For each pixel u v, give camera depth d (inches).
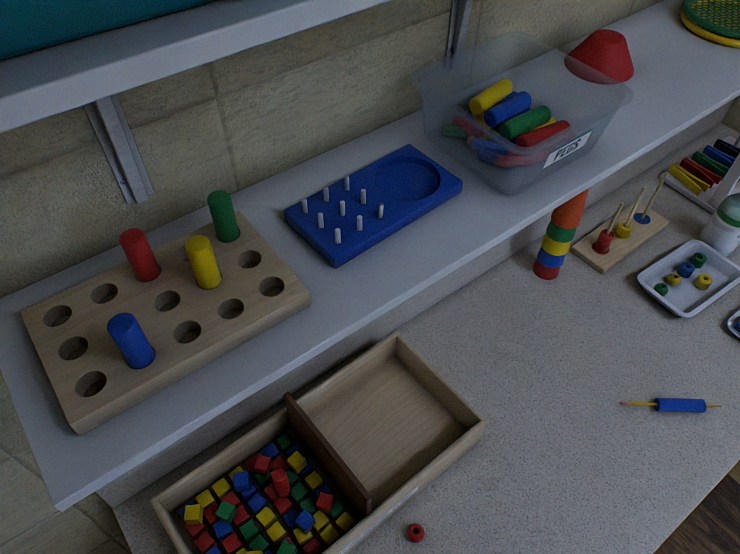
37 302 23.73
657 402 43.49
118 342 19.32
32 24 10.41
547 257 50.29
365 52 27.75
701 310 50.08
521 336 48.16
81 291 22.87
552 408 43.88
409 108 32.43
